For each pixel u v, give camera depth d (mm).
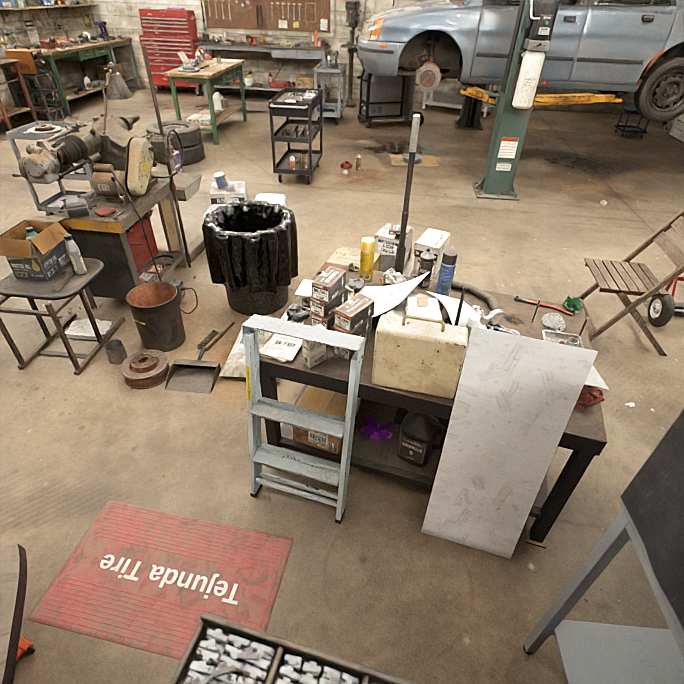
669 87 5004
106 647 1564
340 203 4778
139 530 1892
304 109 4655
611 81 4984
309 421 1720
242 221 3112
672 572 863
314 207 4673
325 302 1693
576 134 7374
